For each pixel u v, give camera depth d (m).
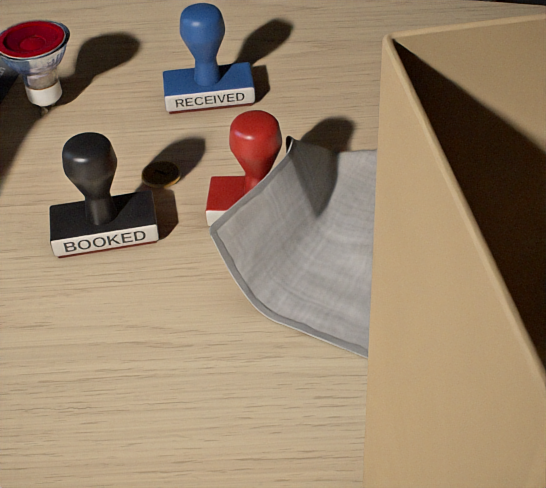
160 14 0.716
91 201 0.512
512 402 0.168
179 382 0.459
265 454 0.426
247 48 0.675
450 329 0.205
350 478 0.415
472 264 0.181
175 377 0.461
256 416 0.442
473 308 0.185
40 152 0.598
